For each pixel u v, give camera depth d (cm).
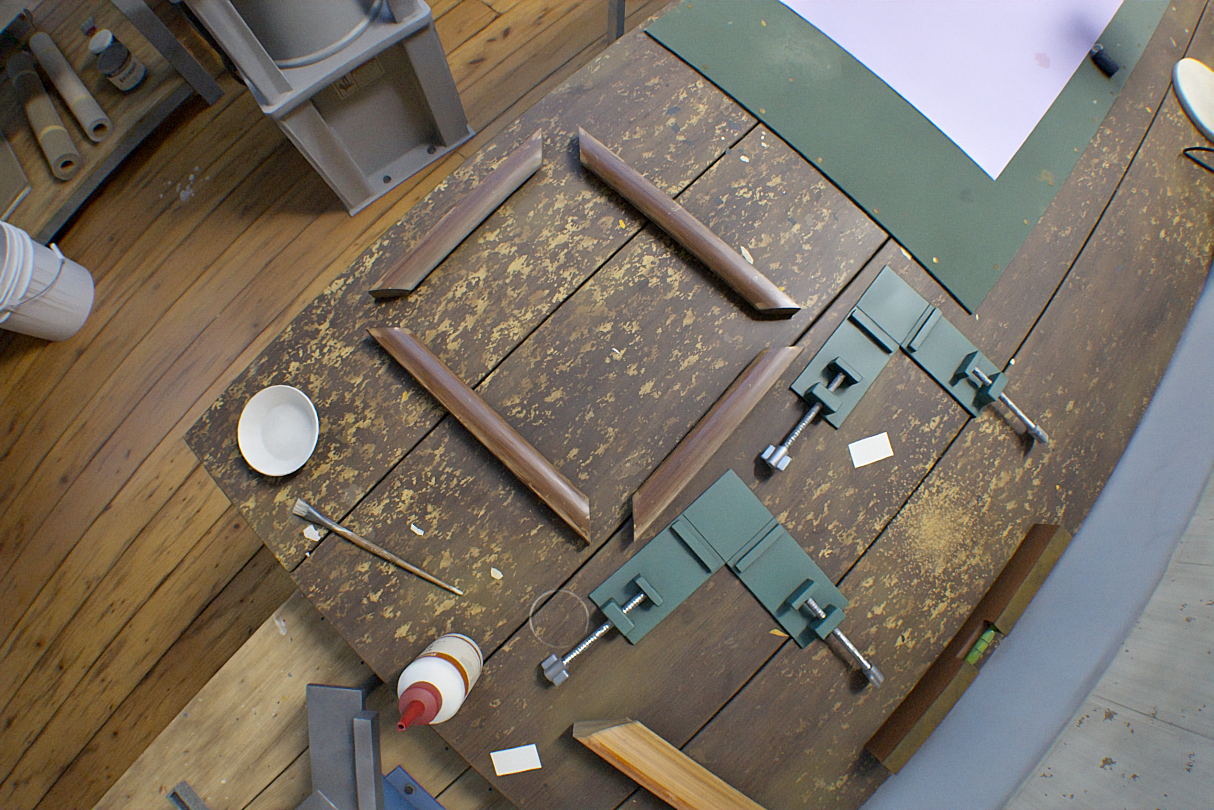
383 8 108.8
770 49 60.4
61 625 133.6
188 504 140.1
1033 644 48.9
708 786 46.8
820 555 52.0
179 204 154.2
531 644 50.7
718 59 60.0
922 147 58.6
